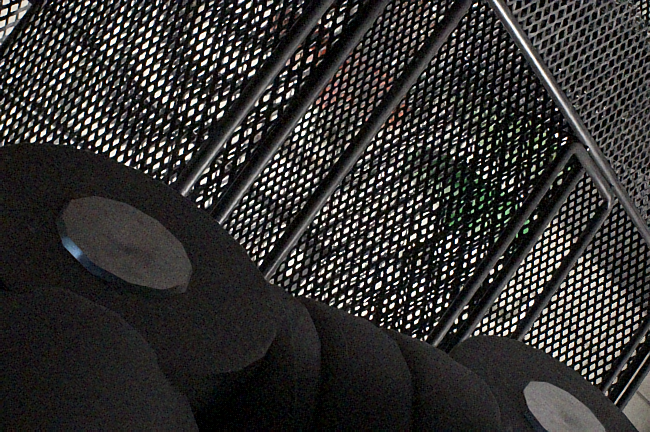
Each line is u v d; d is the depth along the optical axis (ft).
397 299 1.450
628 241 3.543
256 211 1.638
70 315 0.205
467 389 0.266
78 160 0.257
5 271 0.210
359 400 0.247
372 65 1.656
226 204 1.046
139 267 0.232
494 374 0.287
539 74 1.242
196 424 0.222
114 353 0.203
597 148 1.366
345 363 0.250
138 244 0.240
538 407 0.281
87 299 0.214
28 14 1.356
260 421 0.234
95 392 0.191
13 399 0.179
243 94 0.992
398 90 1.106
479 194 1.462
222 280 0.249
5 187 0.232
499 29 1.570
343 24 1.086
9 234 0.220
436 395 0.259
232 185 1.050
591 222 1.438
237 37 1.153
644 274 1.774
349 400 0.245
